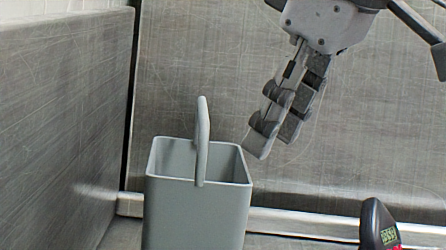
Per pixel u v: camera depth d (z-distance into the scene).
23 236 0.497
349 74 1.000
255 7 1.014
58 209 0.606
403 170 0.996
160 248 0.725
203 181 0.716
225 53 1.022
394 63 0.991
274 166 1.020
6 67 0.422
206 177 0.911
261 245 0.904
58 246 0.620
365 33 0.535
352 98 1.001
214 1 1.021
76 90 0.633
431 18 0.982
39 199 0.534
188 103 1.032
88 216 0.761
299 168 1.015
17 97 0.451
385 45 0.992
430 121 0.988
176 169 0.914
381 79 0.994
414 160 0.993
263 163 1.022
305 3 0.503
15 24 0.436
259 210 0.949
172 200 0.720
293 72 0.519
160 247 0.725
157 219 0.723
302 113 0.570
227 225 0.717
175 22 1.030
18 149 0.464
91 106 0.714
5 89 0.424
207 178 0.911
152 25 1.034
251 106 1.020
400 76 0.991
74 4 0.704
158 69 1.036
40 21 0.492
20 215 0.484
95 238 0.825
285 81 0.522
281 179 1.019
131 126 1.045
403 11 0.487
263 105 0.537
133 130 1.045
